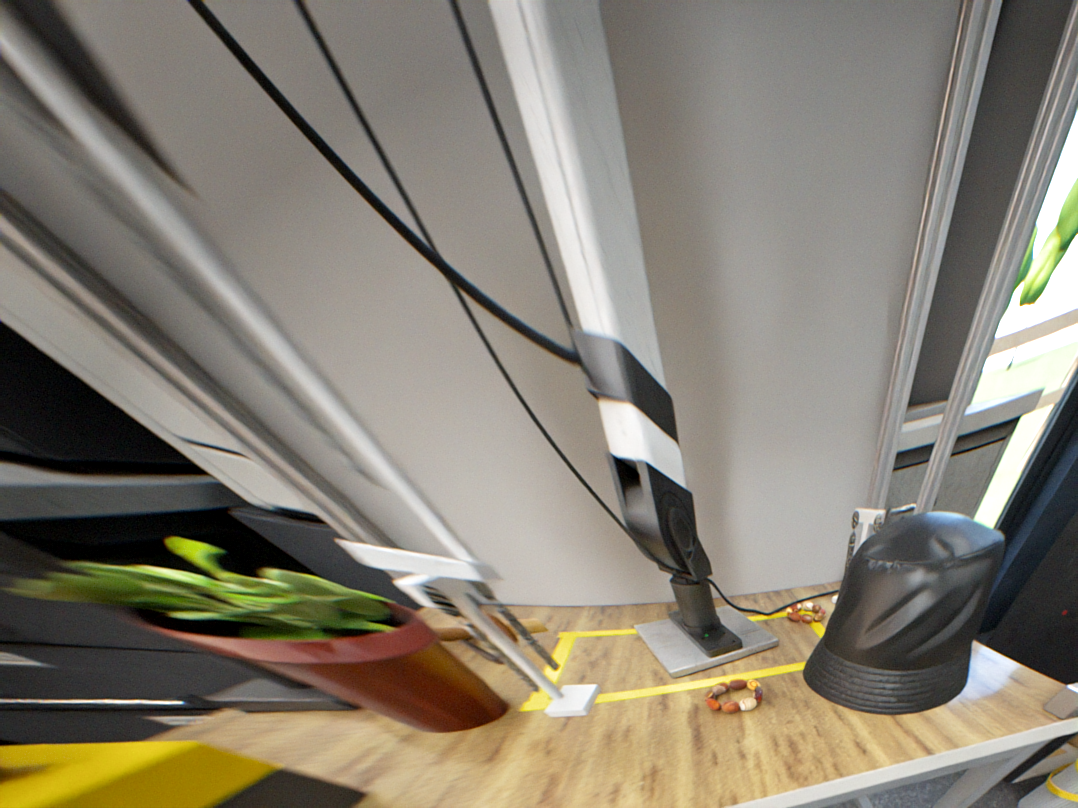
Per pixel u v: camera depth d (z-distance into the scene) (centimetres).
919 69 38.4
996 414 72.8
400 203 35.7
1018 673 35.4
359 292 37.6
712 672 39.2
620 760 27.8
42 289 36.7
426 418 41.4
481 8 33.2
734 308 40.7
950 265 87.7
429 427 41.8
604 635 47.1
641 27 34.3
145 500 71.9
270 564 84.8
